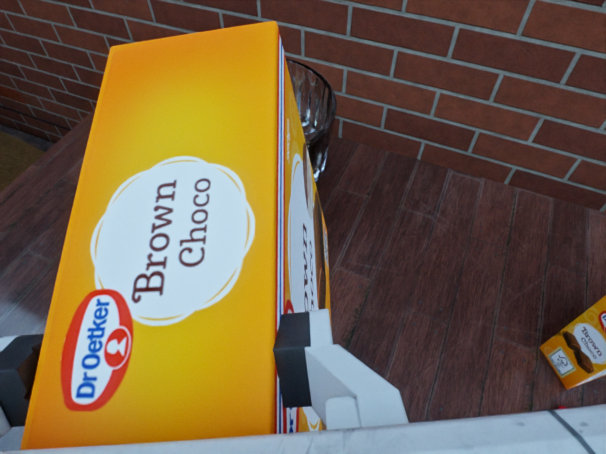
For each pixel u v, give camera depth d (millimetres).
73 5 1192
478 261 636
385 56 903
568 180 937
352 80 986
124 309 100
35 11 1284
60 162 787
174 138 119
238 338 93
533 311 584
